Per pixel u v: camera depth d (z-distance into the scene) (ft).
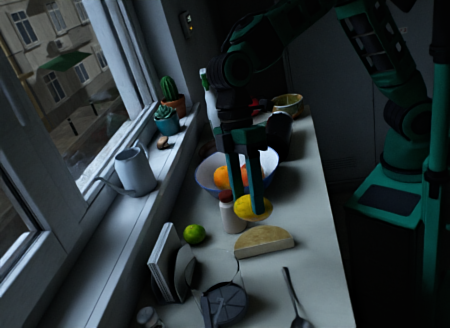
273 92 8.360
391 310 3.848
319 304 2.224
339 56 6.175
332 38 6.036
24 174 2.094
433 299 3.144
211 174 3.646
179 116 4.388
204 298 2.103
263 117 4.823
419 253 3.346
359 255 3.737
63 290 2.312
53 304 2.226
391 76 3.093
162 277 2.388
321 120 6.844
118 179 3.244
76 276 2.397
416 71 3.146
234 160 2.479
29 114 2.292
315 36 6.055
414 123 3.262
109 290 2.207
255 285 2.472
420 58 6.018
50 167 2.409
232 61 2.120
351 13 2.826
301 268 2.498
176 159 3.593
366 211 3.374
